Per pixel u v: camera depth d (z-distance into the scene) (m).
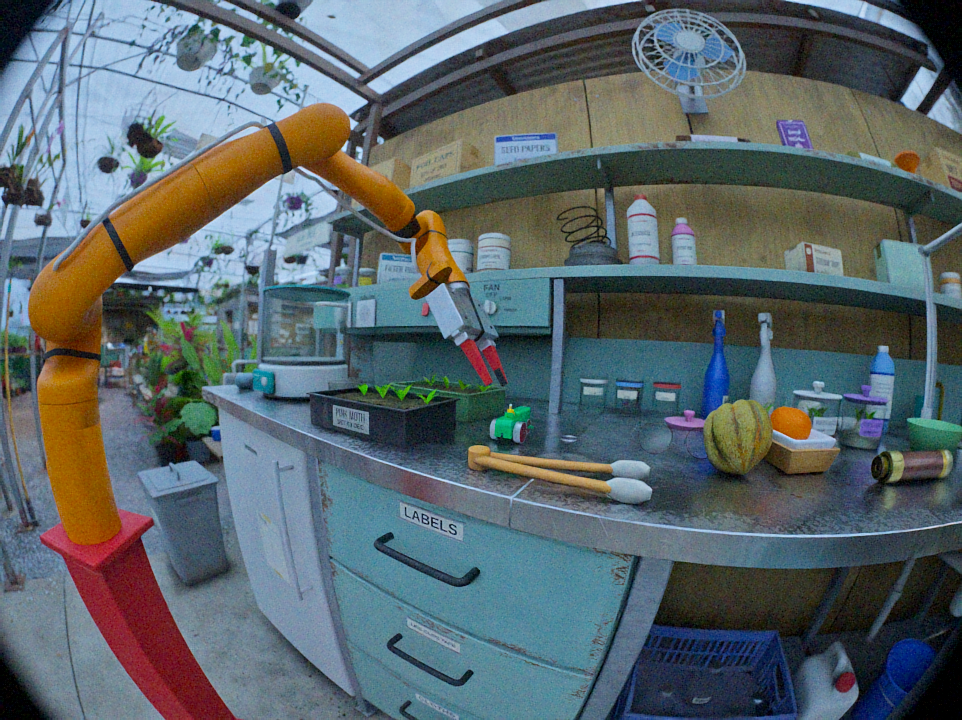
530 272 0.755
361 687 0.547
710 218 0.734
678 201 0.776
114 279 0.217
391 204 0.549
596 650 0.286
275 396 0.739
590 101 0.872
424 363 1.158
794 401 0.592
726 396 0.609
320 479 0.518
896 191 0.300
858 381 0.482
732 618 0.668
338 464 0.444
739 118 0.632
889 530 0.114
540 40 1.035
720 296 0.739
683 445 0.472
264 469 0.657
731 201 0.694
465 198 1.000
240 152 0.294
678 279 0.615
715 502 0.265
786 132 0.468
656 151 0.609
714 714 0.357
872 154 0.380
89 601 0.156
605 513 0.270
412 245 0.630
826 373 0.540
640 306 0.856
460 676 0.386
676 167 0.654
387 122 1.741
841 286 0.397
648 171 0.706
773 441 0.333
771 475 0.305
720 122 0.668
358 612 0.500
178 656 0.242
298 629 0.688
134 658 0.170
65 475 0.167
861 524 0.145
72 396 0.186
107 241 0.197
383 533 0.443
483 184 0.896
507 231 1.053
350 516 0.480
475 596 0.366
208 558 0.984
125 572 0.212
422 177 0.974
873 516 0.145
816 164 0.415
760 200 0.647
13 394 1.977
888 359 0.362
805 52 0.555
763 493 0.263
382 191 0.524
